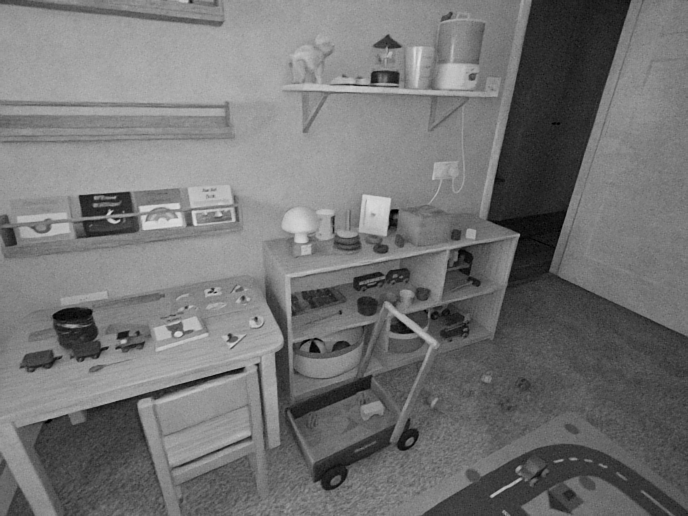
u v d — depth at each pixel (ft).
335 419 4.403
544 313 7.188
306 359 4.964
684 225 6.344
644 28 6.415
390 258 4.567
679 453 4.367
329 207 5.252
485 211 6.611
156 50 3.688
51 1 2.994
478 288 5.782
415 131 5.371
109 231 3.964
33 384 3.025
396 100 5.044
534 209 13.077
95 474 3.923
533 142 11.757
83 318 3.381
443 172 5.741
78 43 3.417
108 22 3.449
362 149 5.115
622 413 4.910
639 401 5.119
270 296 4.980
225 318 3.991
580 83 11.623
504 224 12.317
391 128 5.181
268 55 4.143
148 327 3.667
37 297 4.100
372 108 4.938
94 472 3.943
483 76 5.505
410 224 4.918
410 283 5.873
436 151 5.677
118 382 3.073
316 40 3.892
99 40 3.472
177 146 4.108
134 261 4.394
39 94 3.440
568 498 3.810
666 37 6.160
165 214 4.187
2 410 2.773
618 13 11.148
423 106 5.264
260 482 3.645
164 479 3.031
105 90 3.639
